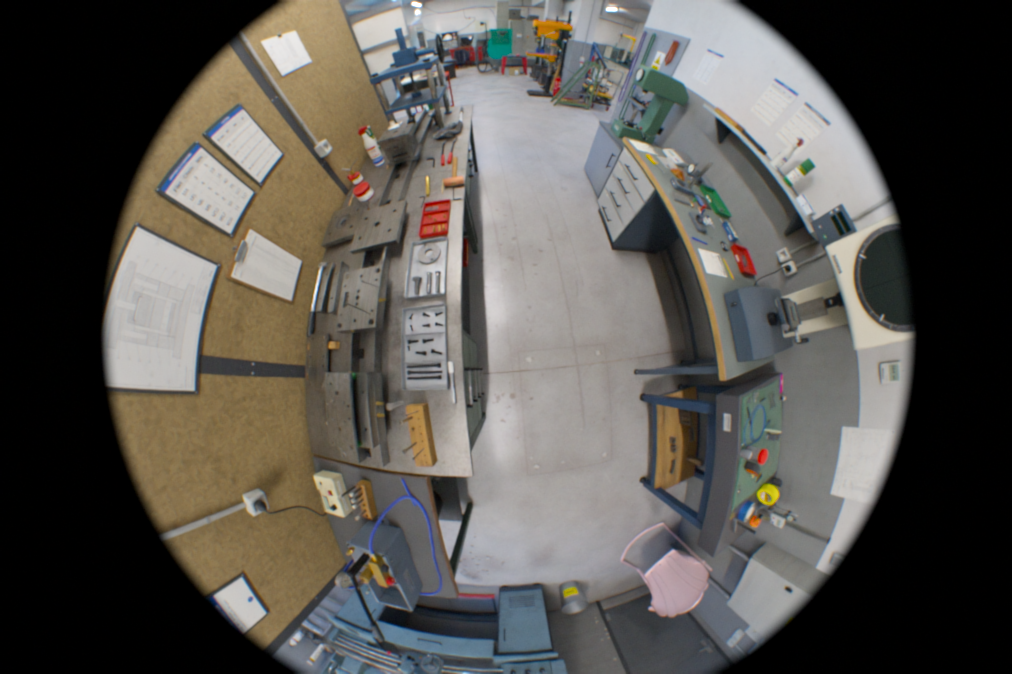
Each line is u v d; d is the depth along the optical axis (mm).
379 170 874
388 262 710
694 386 1194
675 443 1100
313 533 380
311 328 646
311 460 555
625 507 1183
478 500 1219
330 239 709
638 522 1136
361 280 608
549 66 1891
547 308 1527
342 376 468
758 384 543
